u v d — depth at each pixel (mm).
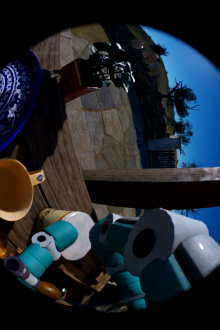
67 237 56
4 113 134
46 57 182
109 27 2431
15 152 182
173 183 350
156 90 4094
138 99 4550
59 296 101
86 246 215
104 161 2032
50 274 188
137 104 4263
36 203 224
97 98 1849
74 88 340
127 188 427
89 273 334
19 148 191
